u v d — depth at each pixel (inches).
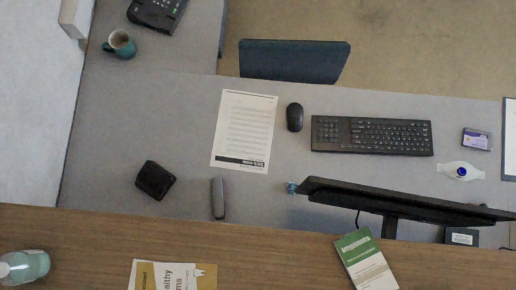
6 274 36.61
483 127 61.16
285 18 96.39
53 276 42.52
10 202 47.36
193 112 61.10
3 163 45.38
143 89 61.75
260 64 60.35
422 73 93.92
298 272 42.90
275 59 58.94
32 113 50.15
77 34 56.76
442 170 59.64
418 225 58.02
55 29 53.66
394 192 41.33
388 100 61.86
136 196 58.39
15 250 43.01
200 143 60.12
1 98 43.98
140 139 60.14
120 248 43.19
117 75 62.17
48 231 43.46
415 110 61.59
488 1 97.98
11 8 44.25
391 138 59.65
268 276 42.78
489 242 57.65
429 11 97.23
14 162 47.40
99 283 42.43
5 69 44.20
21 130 48.19
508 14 97.32
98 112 60.91
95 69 62.32
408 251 43.48
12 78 45.56
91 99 61.32
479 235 57.83
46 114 53.40
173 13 63.31
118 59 62.71
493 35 96.13
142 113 60.97
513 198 58.99
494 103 61.97
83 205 58.04
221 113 61.08
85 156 59.51
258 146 60.09
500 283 42.91
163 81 62.06
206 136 60.35
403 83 93.36
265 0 97.30
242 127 60.67
